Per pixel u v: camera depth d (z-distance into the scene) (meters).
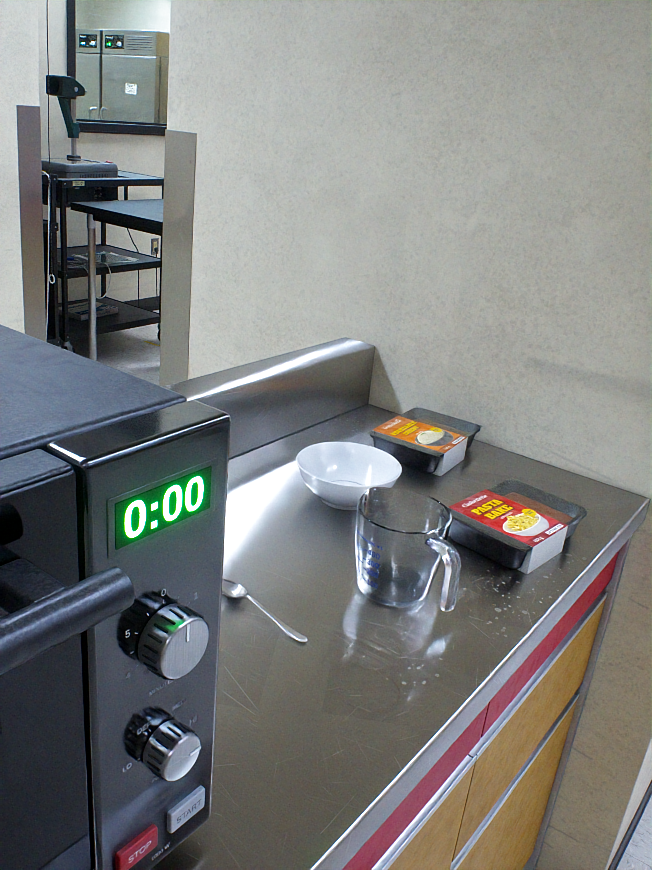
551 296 1.303
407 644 0.865
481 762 0.994
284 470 1.249
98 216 4.033
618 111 1.168
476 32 1.264
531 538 1.029
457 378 1.447
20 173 2.807
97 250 4.900
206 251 1.740
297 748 0.706
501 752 1.067
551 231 1.275
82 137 4.816
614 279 1.235
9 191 2.796
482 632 0.898
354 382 1.509
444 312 1.429
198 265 1.766
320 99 1.470
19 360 0.522
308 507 1.141
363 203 1.472
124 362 4.559
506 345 1.373
